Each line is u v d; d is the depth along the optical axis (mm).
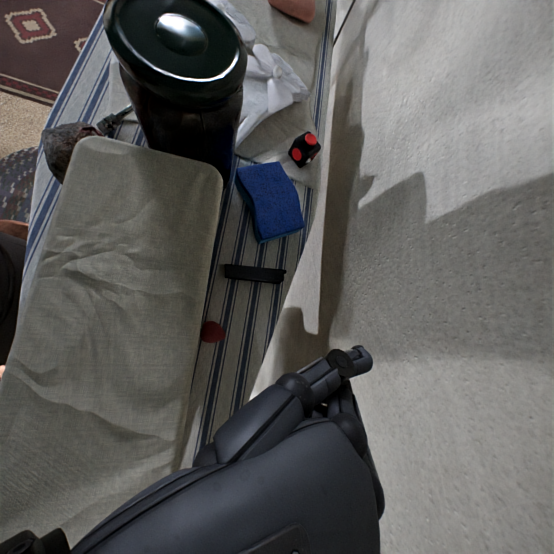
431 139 253
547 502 125
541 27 173
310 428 70
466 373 174
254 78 307
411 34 327
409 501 196
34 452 100
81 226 124
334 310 375
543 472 128
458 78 235
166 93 122
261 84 308
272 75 313
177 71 122
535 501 129
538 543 125
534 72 172
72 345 112
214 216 151
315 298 452
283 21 372
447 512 168
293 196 272
